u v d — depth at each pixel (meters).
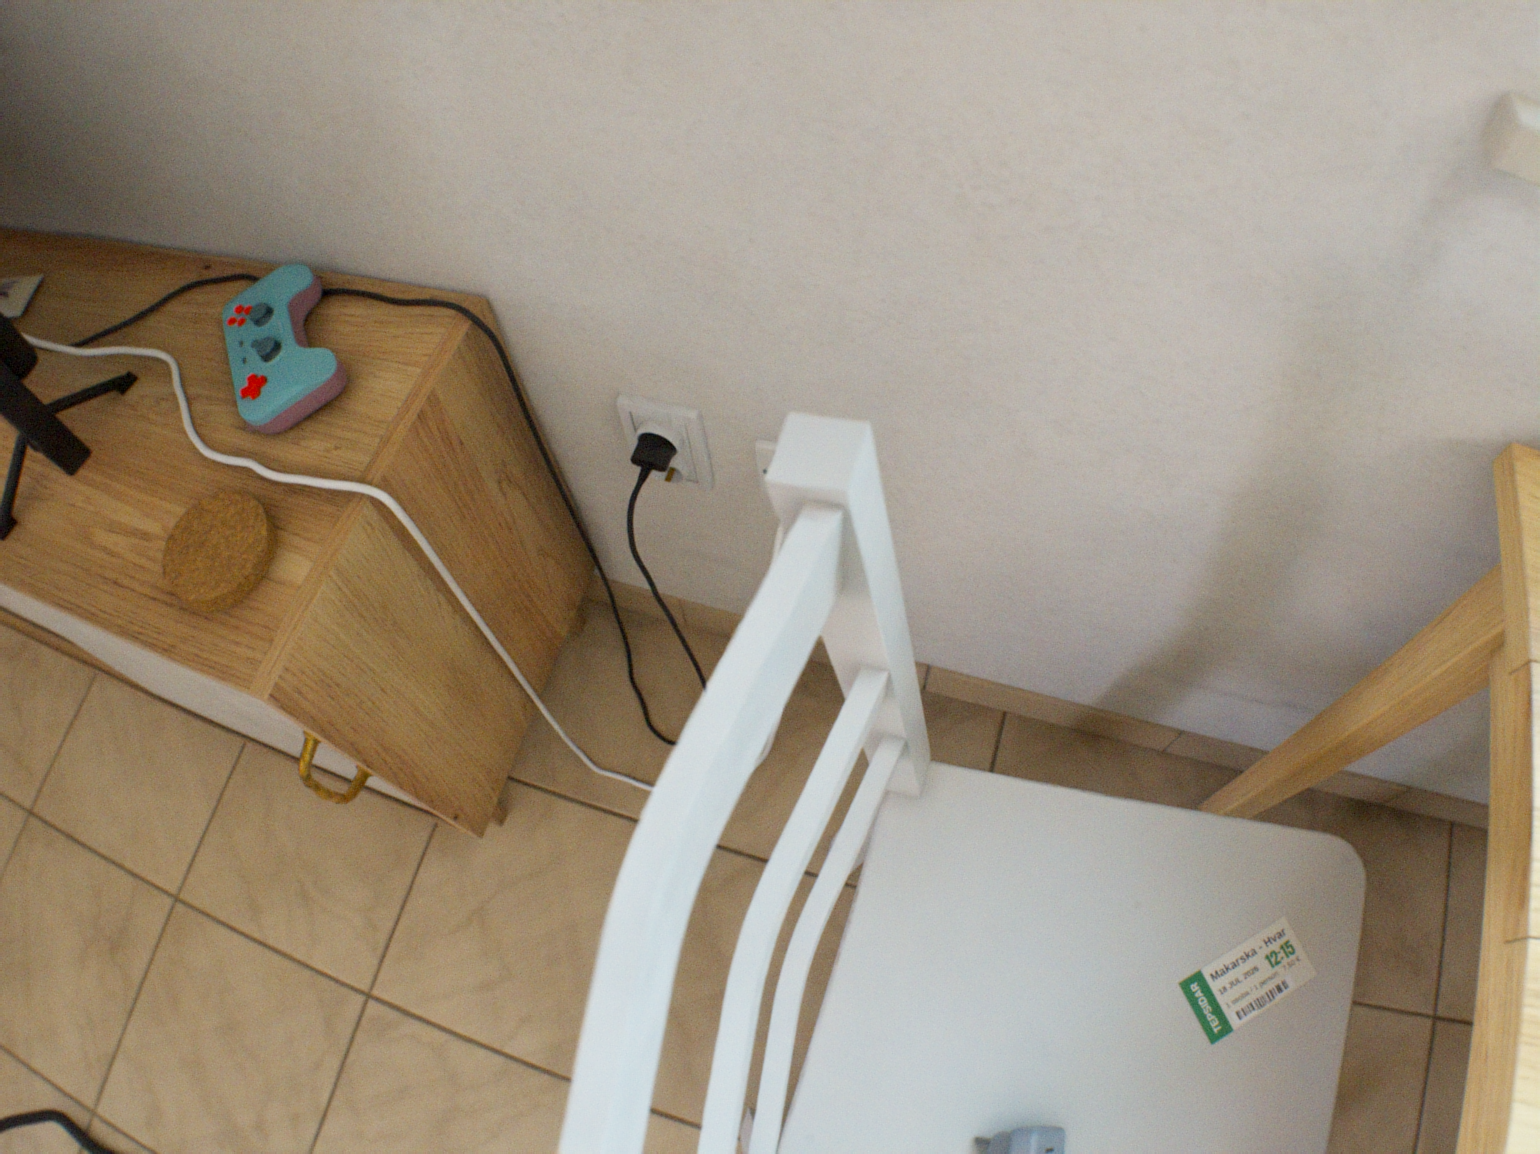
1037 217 0.543
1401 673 0.692
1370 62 0.381
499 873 1.153
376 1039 1.054
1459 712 0.888
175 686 0.884
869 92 0.500
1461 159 0.403
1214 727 1.105
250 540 0.645
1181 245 0.524
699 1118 1.014
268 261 0.817
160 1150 0.972
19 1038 1.027
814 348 0.719
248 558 0.638
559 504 1.033
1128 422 0.680
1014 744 1.215
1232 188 0.477
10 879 1.134
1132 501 0.764
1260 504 0.711
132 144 0.702
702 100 0.537
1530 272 0.440
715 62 0.509
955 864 0.706
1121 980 0.659
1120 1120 0.611
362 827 1.181
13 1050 1.019
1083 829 0.714
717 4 0.473
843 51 0.480
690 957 1.103
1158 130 0.462
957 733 1.224
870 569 0.427
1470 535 0.650
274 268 0.804
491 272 0.746
